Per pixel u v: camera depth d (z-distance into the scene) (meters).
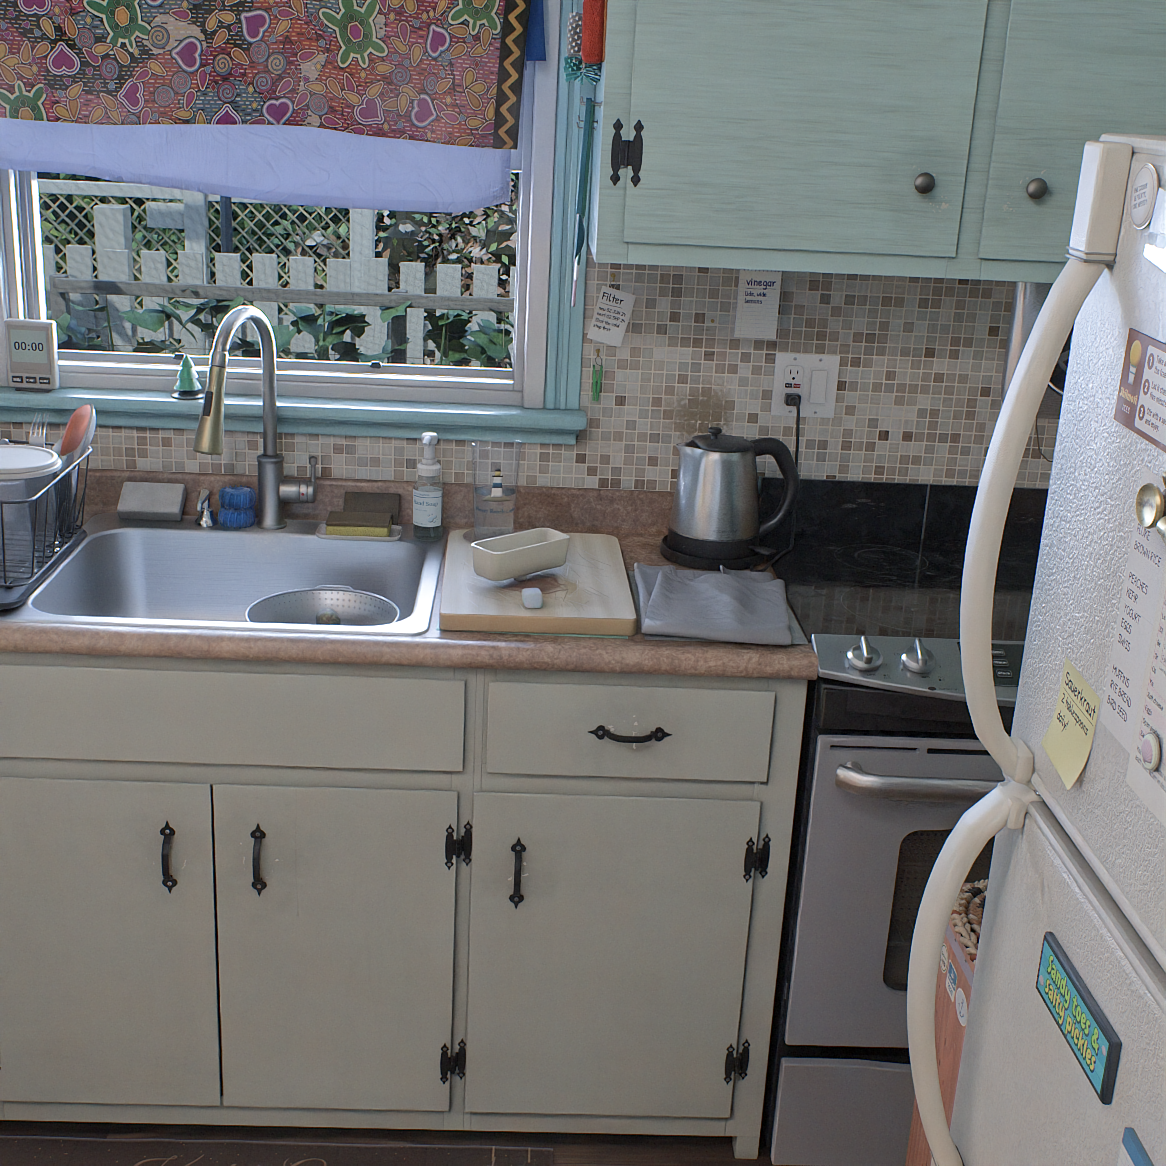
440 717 2.209
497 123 2.419
